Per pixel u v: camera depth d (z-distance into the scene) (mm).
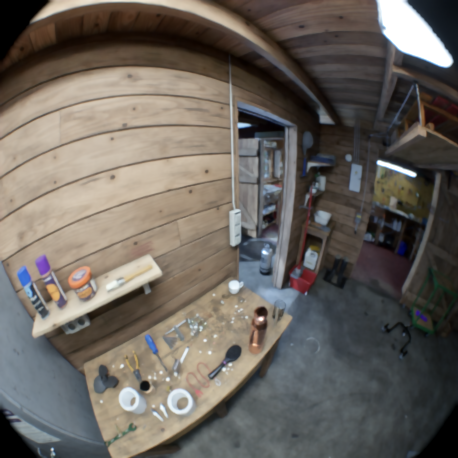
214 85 658
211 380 563
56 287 329
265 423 794
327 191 2180
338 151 1830
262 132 2695
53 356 299
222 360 653
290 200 1733
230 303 980
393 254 2589
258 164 2997
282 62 555
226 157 878
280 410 879
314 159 1764
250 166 3086
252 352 669
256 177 3083
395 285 1785
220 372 598
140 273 565
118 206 551
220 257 1081
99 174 454
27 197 233
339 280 2135
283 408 890
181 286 904
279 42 470
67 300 379
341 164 1865
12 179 155
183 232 818
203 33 414
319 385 994
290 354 1369
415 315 995
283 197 1791
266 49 456
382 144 1245
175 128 616
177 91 549
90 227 475
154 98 496
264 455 529
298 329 1626
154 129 553
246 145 2955
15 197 184
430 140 214
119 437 231
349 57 385
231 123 813
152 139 563
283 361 1314
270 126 2542
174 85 527
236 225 1044
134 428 296
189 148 701
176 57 464
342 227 2142
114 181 506
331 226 2048
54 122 239
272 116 1119
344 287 2081
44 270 283
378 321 1369
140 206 618
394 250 2726
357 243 1992
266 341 731
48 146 255
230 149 879
